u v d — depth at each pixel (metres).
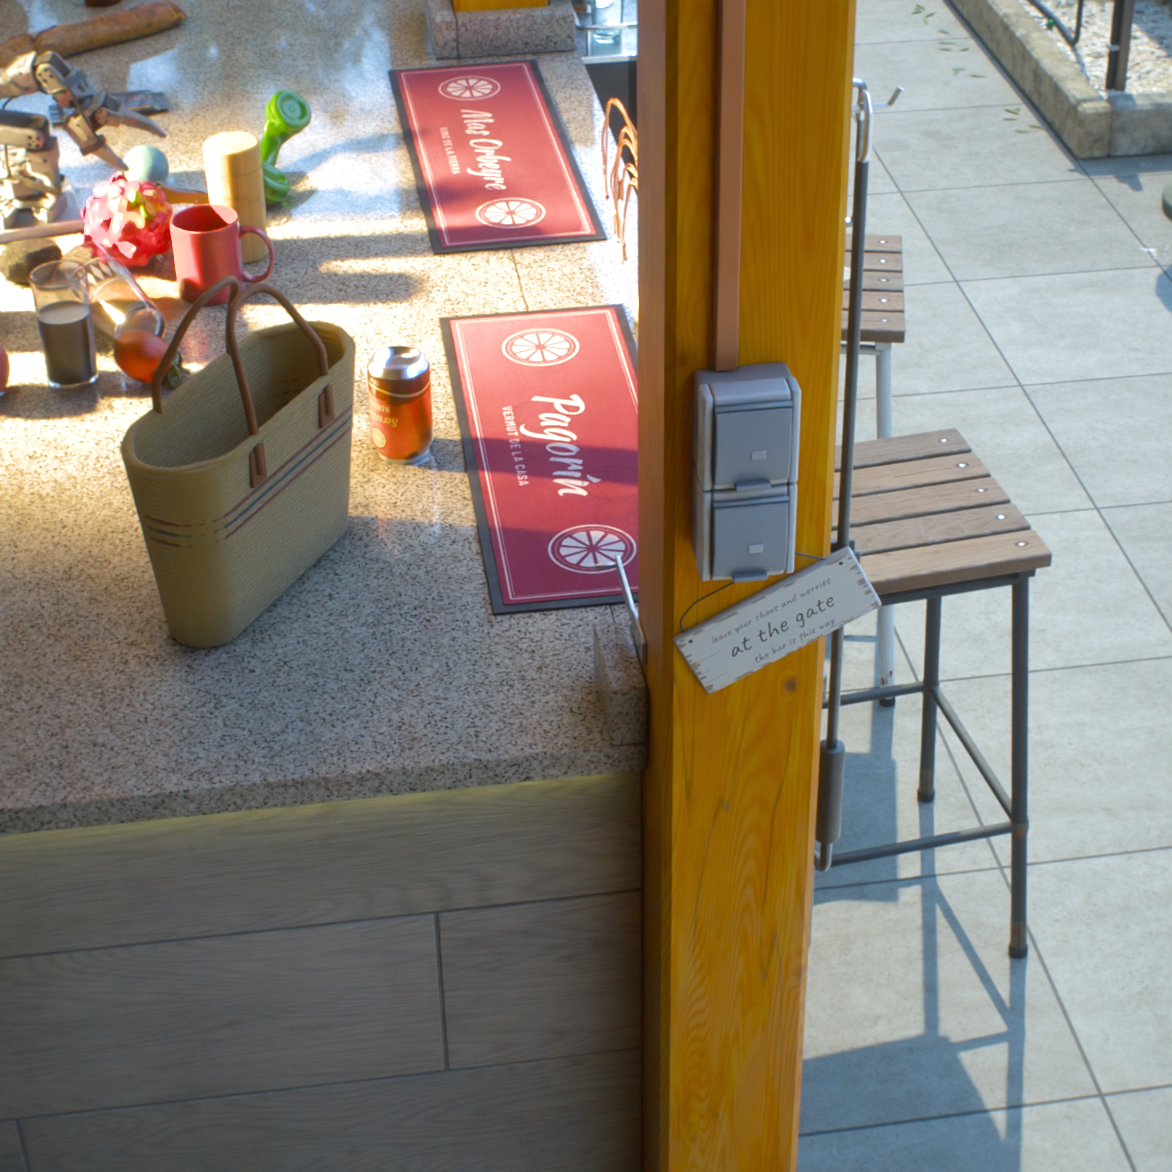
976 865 3.357
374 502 2.440
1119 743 3.588
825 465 1.880
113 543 2.380
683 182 1.724
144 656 2.216
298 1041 2.274
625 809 2.177
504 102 3.318
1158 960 3.187
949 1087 2.997
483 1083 2.345
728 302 1.770
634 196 3.060
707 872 2.100
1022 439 4.350
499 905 2.219
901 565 2.833
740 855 2.095
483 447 2.522
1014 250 5.011
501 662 2.203
